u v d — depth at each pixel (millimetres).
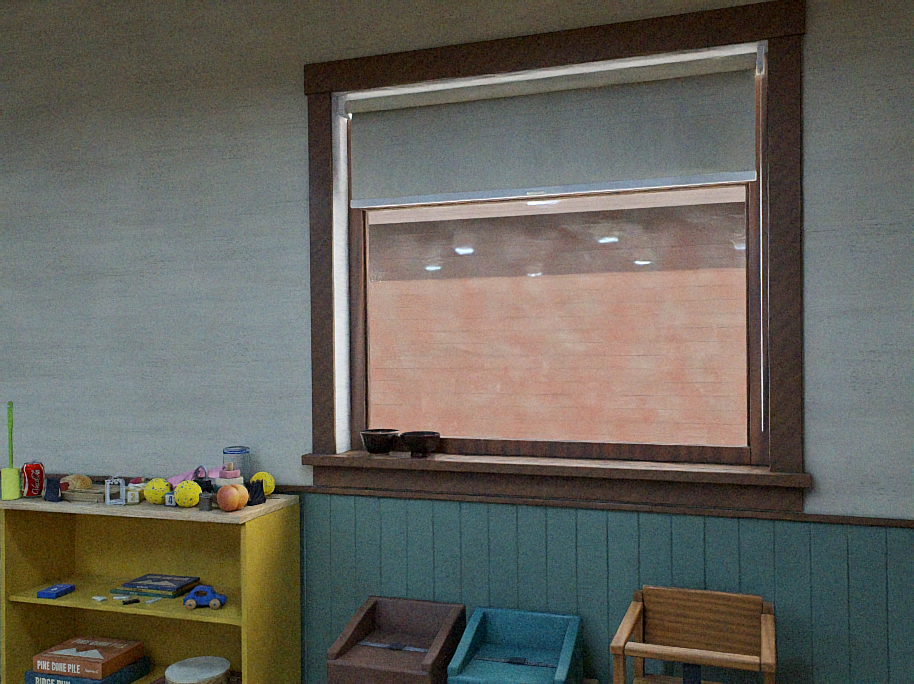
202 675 2626
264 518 2575
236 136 2860
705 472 2325
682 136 2447
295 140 2787
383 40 2678
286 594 2691
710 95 2424
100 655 2762
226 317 2883
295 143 2787
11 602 2809
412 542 2666
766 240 2408
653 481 2408
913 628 2208
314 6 2756
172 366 2958
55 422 3130
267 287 2829
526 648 2425
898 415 2213
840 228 2252
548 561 2522
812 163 2273
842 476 2259
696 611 2232
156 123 2965
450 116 2683
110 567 3011
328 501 2762
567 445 2605
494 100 2638
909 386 2204
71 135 3087
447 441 2734
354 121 2796
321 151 2740
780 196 2286
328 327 2740
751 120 2385
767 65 2403
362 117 2786
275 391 2824
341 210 2797
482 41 2552
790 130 2276
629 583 2445
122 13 3005
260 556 2554
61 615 3004
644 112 2483
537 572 2534
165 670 2903
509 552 2562
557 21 2494
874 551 2235
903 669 2217
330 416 2742
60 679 2726
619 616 2456
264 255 2831
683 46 2361
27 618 2869
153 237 2977
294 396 2801
